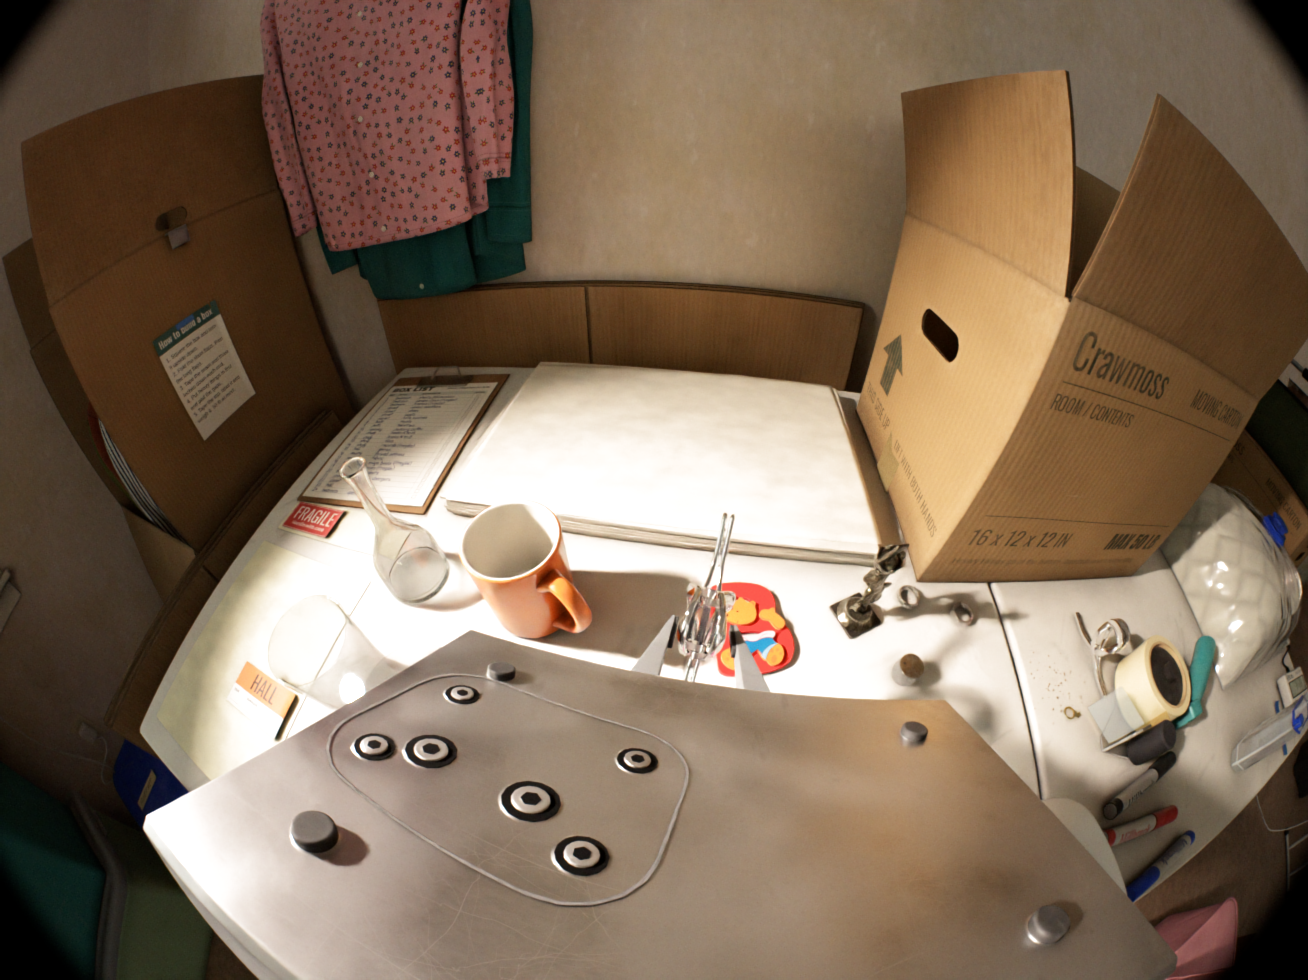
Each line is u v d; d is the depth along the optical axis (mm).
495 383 653
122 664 498
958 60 316
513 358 762
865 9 305
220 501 538
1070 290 378
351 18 276
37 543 272
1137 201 99
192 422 463
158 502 398
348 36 295
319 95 354
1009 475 266
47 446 311
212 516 519
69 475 388
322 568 384
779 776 57
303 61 304
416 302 706
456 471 503
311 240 648
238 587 351
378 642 328
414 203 492
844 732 71
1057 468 252
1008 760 224
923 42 315
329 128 398
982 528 309
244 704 252
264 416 635
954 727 69
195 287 412
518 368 697
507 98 396
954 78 339
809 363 684
